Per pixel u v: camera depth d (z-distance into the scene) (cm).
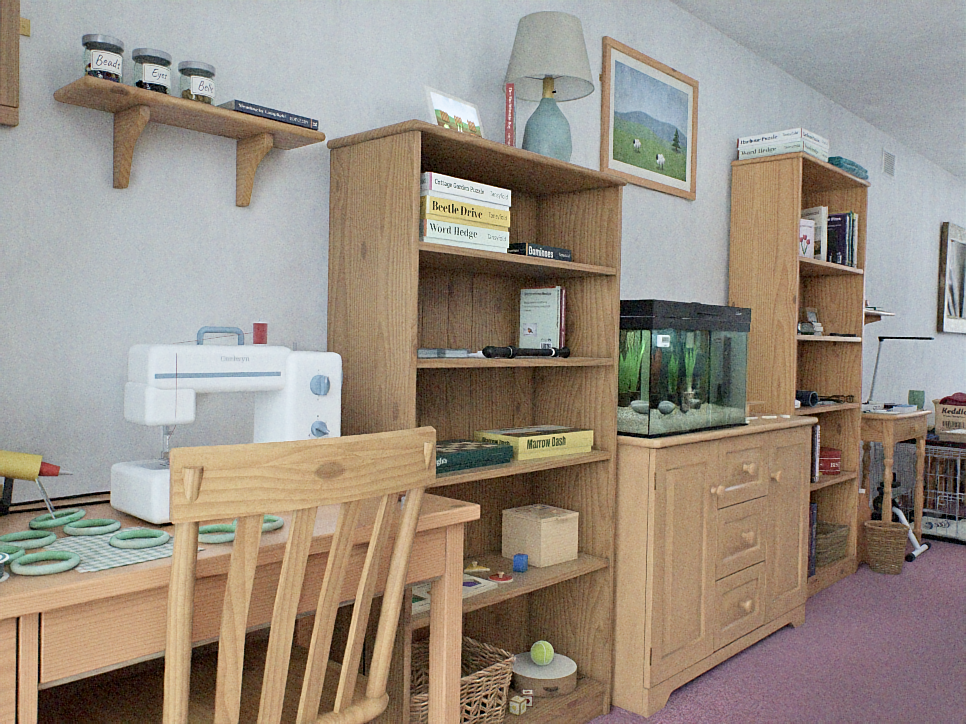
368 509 144.3
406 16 209.0
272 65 181.0
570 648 236.5
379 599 177.7
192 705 131.8
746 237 331.7
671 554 233.9
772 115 368.4
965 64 362.2
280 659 117.7
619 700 233.5
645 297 295.4
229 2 173.0
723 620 259.5
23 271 145.5
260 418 151.9
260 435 151.9
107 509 139.8
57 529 125.0
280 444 109.1
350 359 184.7
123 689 136.2
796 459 297.1
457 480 182.7
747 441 267.2
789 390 319.6
